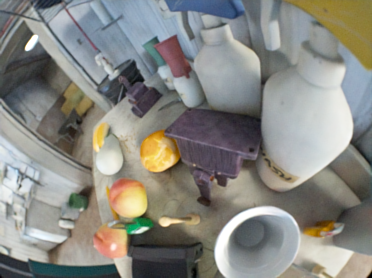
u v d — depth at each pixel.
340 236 0.052
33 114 1.774
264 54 0.174
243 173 0.217
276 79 0.083
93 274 0.256
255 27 0.145
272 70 0.185
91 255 0.969
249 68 0.119
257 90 0.145
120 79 0.401
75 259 0.953
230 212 0.188
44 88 2.513
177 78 0.298
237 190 0.205
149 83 0.570
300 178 0.100
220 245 0.093
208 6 0.085
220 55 0.124
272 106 0.085
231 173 0.148
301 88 0.060
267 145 0.122
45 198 1.193
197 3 0.087
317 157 0.063
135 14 0.428
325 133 0.050
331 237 0.072
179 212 0.221
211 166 0.161
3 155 0.515
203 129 0.161
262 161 0.156
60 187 1.308
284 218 0.083
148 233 0.215
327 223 0.077
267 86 0.093
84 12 0.553
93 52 0.832
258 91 0.147
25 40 0.589
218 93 0.160
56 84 3.050
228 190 0.211
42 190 1.113
